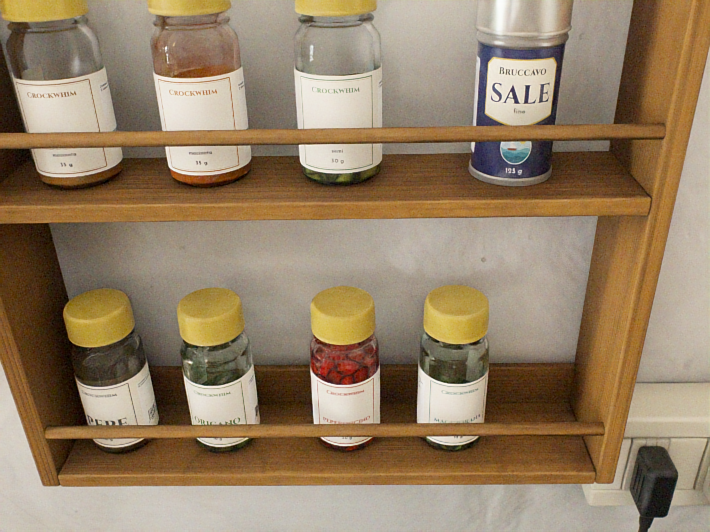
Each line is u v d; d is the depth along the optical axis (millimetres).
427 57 385
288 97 397
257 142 330
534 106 337
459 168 379
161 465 444
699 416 458
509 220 433
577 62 385
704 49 305
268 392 488
